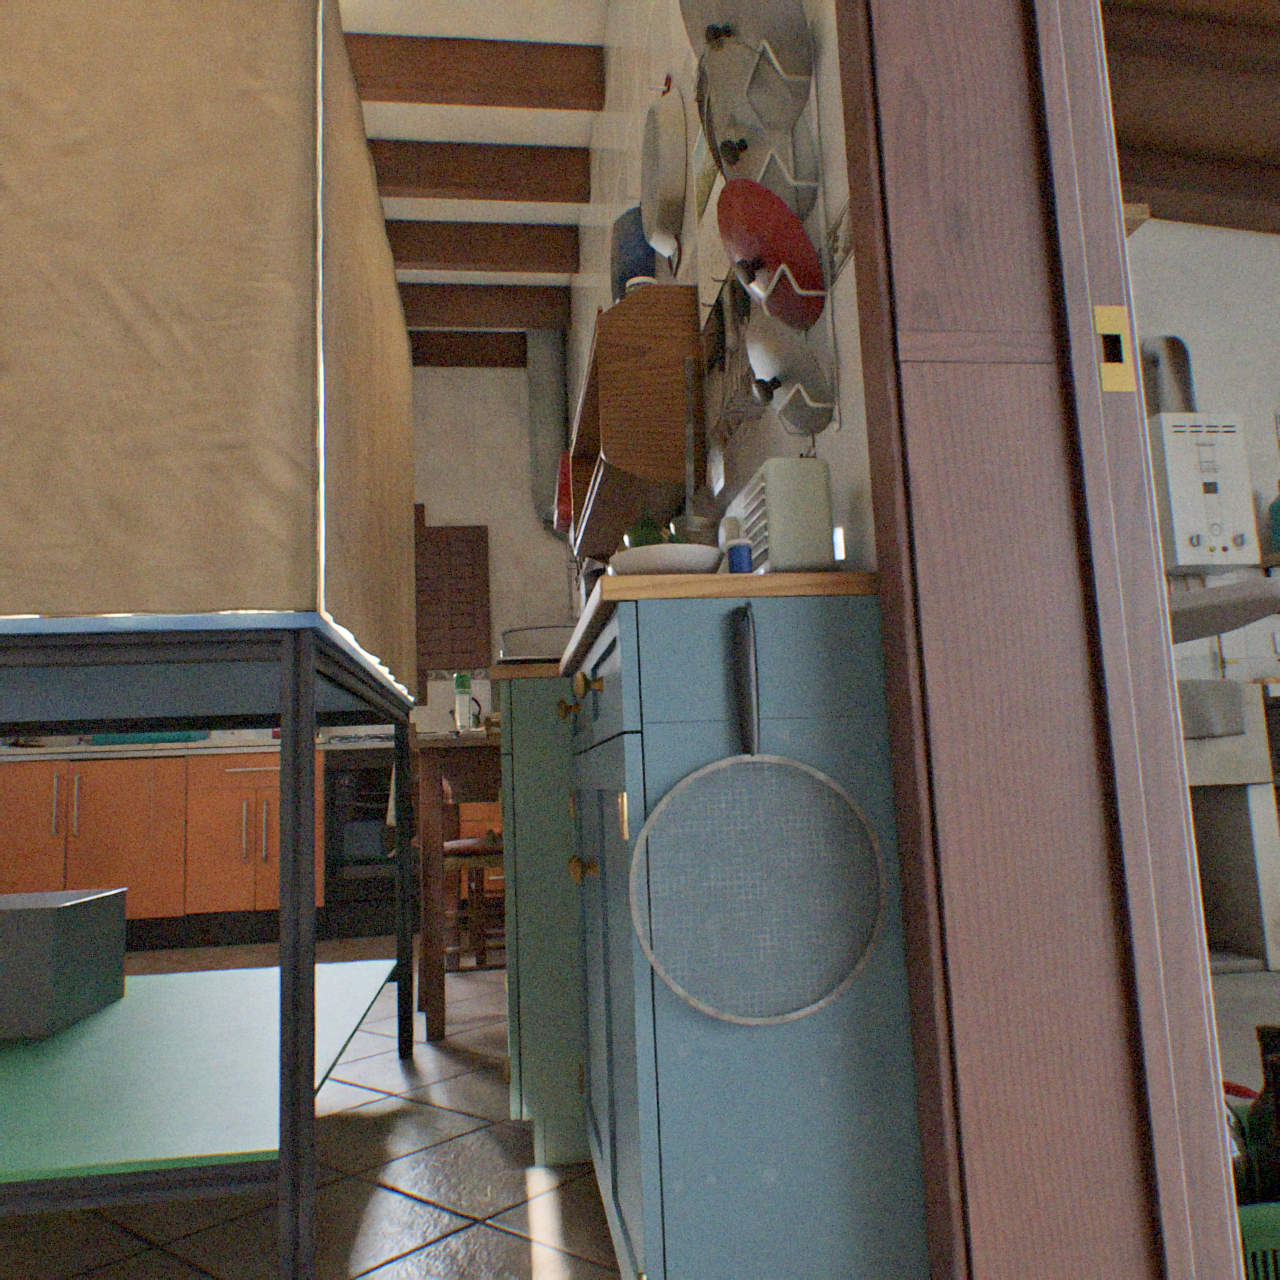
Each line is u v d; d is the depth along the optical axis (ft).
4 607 4.129
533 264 15.294
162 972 13.128
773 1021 3.314
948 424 3.415
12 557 4.160
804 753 3.505
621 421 6.528
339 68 5.122
